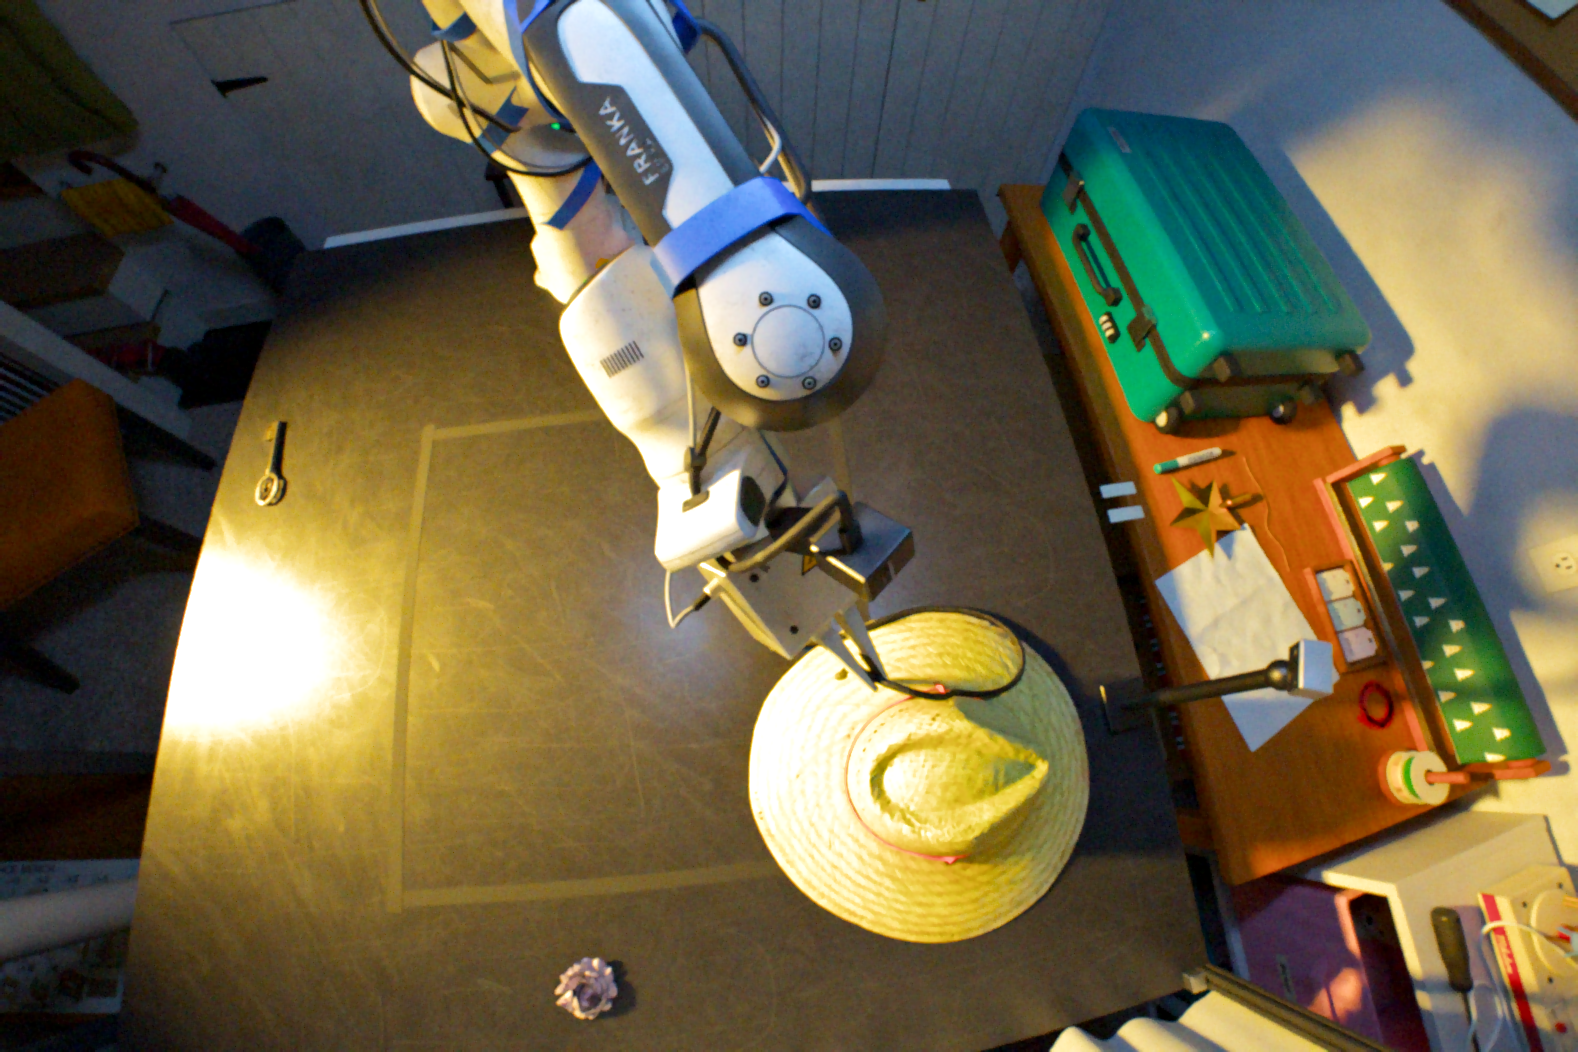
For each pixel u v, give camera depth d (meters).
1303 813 0.684
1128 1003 0.552
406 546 0.705
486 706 0.639
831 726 0.632
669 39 0.227
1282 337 0.729
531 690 0.651
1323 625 0.793
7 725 1.200
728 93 1.453
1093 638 0.720
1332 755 0.717
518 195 1.621
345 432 0.763
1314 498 0.884
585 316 0.327
